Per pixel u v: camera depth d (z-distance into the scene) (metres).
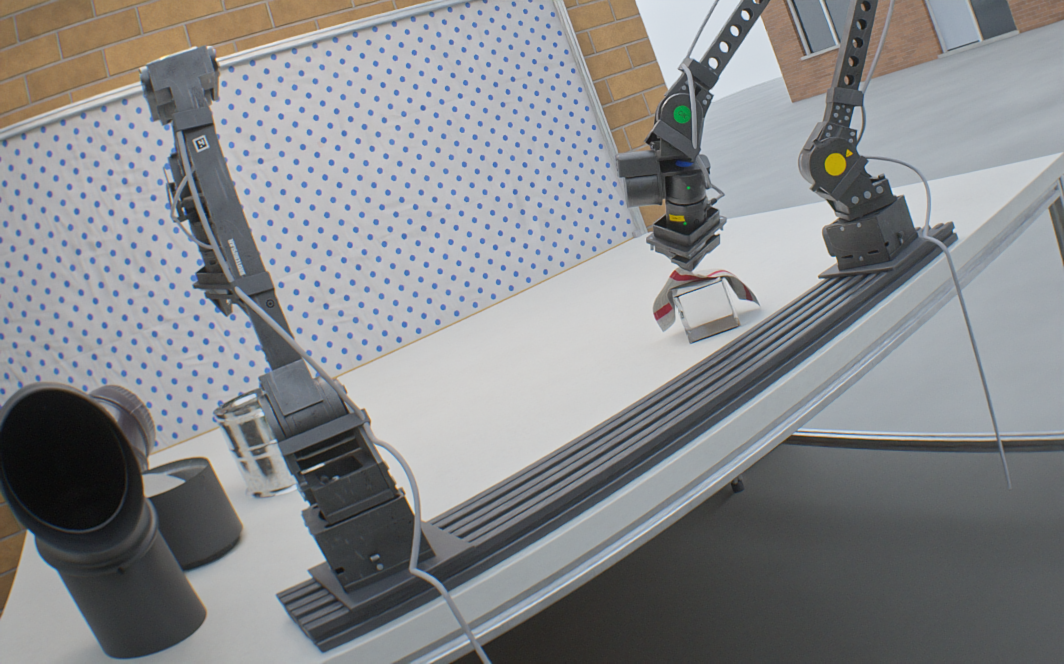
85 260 1.604
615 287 1.904
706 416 0.934
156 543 0.706
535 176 2.361
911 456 2.292
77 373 1.525
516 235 2.288
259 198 1.898
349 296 1.980
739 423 0.937
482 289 2.194
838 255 1.233
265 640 0.653
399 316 2.044
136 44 1.825
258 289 0.763
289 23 2.077
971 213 1.394
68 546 0.521
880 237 1.182
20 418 0.646
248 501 1.127
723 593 1.934
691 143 1.178
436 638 0.674
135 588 0.643
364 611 0.654
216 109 1.876
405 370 1.764
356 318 1.977
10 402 0.558
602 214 2.464
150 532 0.697
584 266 2.327
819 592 1.788
